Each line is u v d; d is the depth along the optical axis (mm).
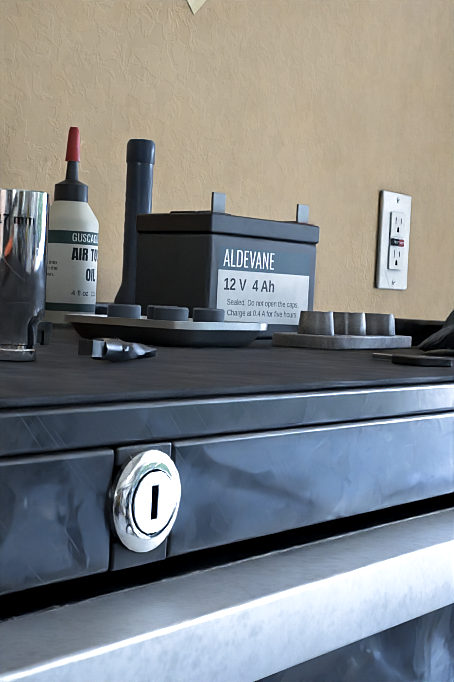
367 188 1379
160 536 344
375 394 449
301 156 1265
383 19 1383
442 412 496
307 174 1277
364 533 441
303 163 1269
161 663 304
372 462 448
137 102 1051
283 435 399
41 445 310
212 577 360
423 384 483
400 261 1438
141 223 821
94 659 283
